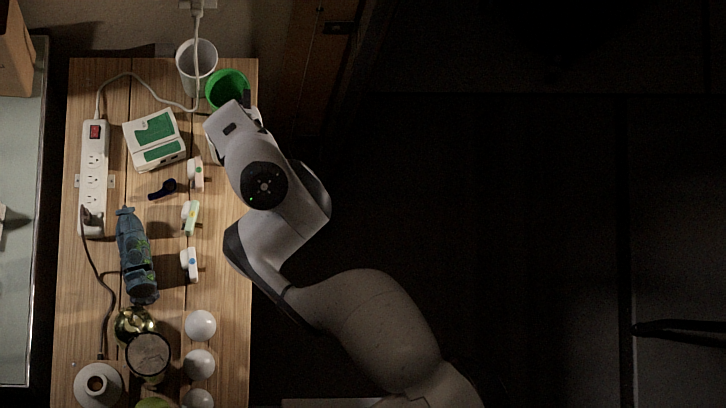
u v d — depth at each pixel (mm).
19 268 1745
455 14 2536
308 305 1264
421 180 2482
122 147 1782
